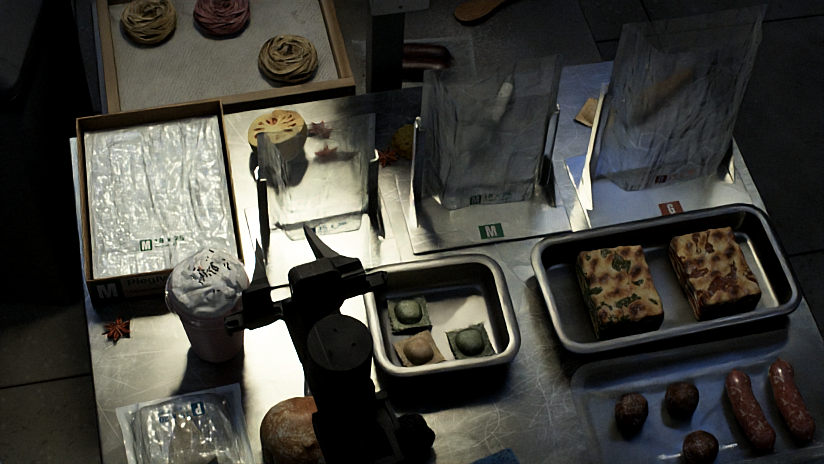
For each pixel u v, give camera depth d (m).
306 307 1.328
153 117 1.840
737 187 1.850
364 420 1.320
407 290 1.731
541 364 1.681
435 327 1.705
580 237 1.745
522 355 1.687
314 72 2.211
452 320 1.712
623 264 1.723
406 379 1.661
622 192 1.836
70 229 2.611
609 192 1.835
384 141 1.874
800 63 3.185
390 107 1.910
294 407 1.574
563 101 1.930
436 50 2.291
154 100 2.164
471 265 1.720
